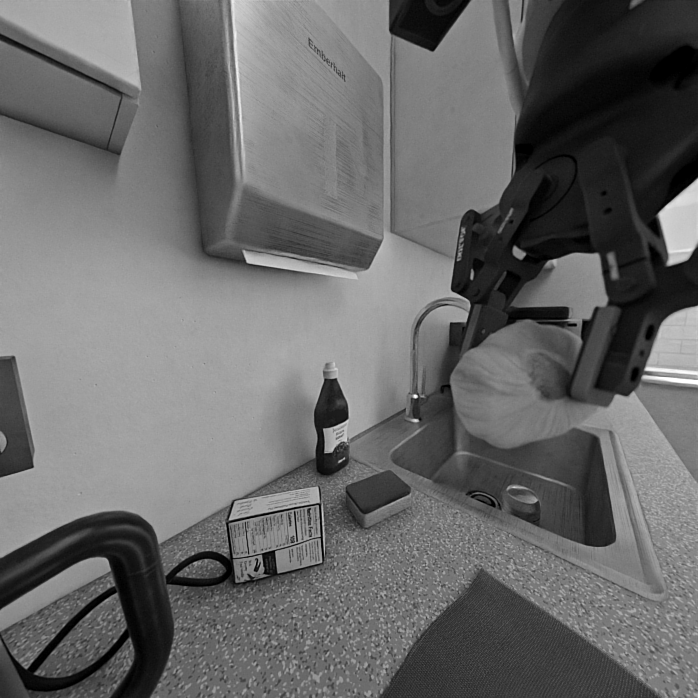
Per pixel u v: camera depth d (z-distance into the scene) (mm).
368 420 722
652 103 97
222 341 407
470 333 152
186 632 258
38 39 177
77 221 281
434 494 445
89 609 237
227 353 414
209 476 408
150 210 327
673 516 395
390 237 732
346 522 392
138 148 314
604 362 96
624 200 93
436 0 118
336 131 384
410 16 125
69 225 277
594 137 113
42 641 252
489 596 284
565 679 220
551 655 235
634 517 389
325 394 495
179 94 340
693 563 321
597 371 96
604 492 464
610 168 98
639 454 567
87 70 199
